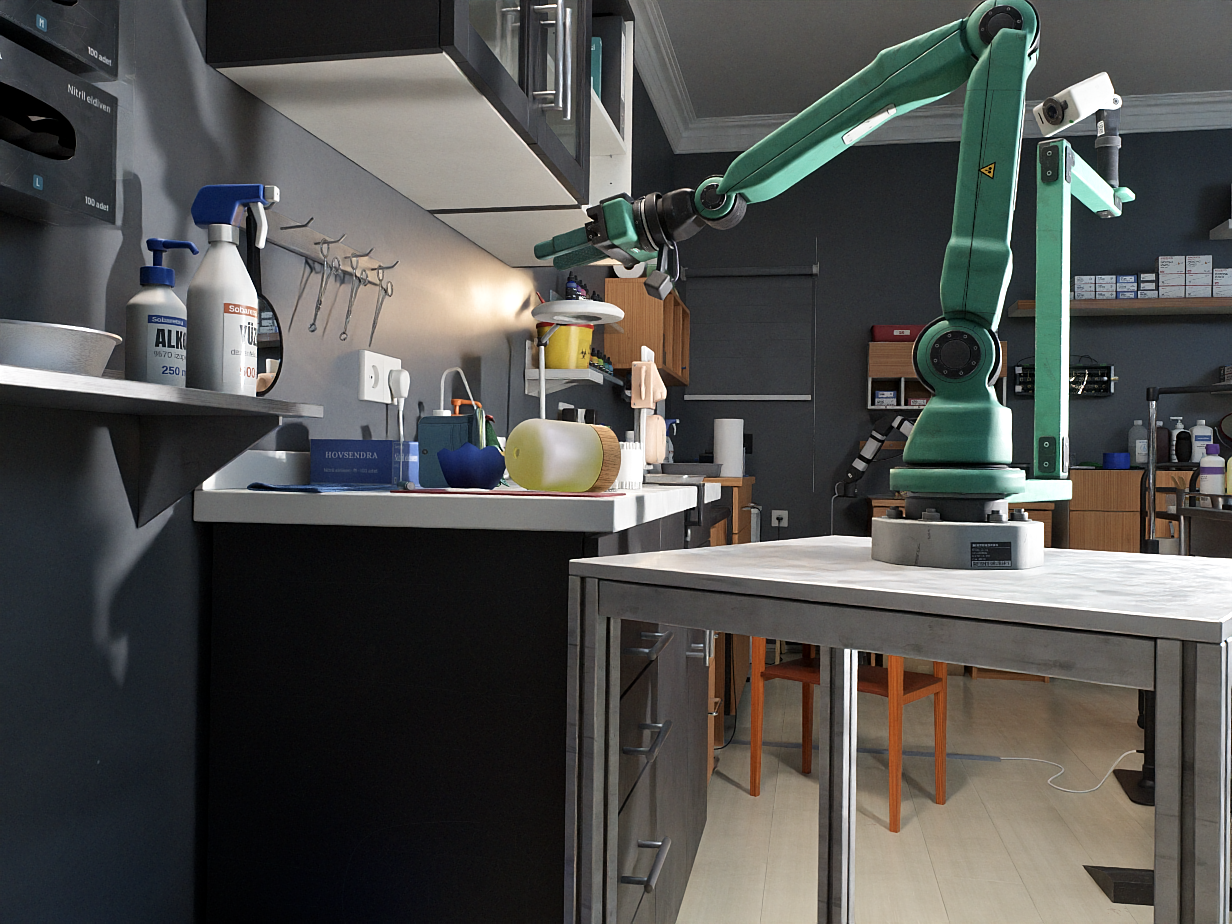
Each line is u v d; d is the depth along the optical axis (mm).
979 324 1064
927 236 5137
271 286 1411
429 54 1215
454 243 2125
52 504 1010
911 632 828
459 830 1177
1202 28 4104
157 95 1163
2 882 953
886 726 3743
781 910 2172
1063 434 1248
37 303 987
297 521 1207
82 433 1050
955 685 4476
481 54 1289
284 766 1220
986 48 1063
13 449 959
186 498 1226
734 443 3978
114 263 1095
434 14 1194
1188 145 4908
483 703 1173
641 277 3705
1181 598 806
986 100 1058
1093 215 4987
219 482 1265
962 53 1073
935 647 815
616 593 1024
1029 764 3283
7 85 899
